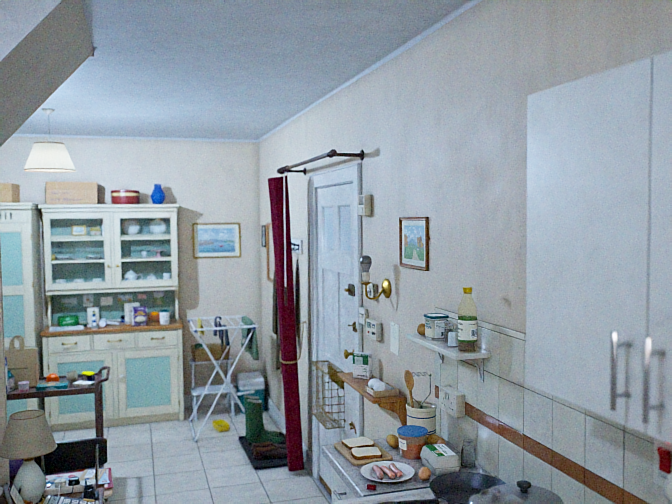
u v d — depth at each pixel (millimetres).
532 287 1553
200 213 6447
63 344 5672
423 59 2814
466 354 2290
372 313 3506
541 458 2041
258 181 6595
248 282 6616
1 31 2140
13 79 2387
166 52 3089
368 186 3516
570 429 1900
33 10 2164
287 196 4562
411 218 2946
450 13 2533
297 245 4966
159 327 5909
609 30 1716
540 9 2002
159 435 5638
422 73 2827
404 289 3077
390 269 3241
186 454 5178
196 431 5734
